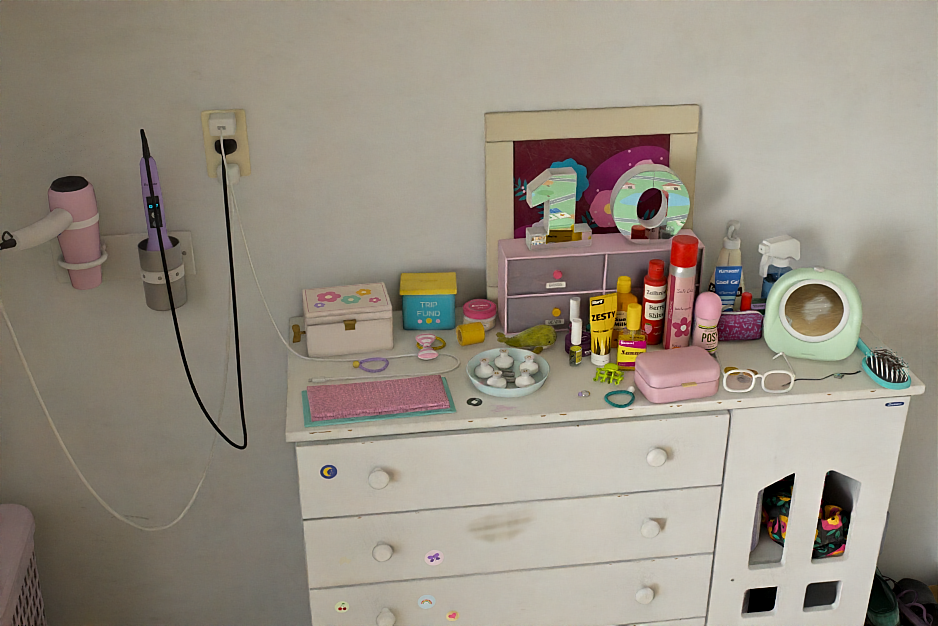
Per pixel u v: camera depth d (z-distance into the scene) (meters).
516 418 1.722
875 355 1.825
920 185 2.105
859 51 1.968
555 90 1.929
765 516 2.041
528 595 1.901
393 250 2.025
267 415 2.147
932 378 2.314
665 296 1.897
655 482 1.827
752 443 1.817
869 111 2.023
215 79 1.844
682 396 1.750
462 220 2.016
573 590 1.909
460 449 1.748
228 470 2.192
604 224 2.021
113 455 2.143
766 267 2.011
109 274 1.967
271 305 2.043
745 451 1.822
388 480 1.726
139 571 2.274
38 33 1.775
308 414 1.719
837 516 1.949
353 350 1.902
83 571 2.256
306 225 1.981
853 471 1.871
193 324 2.040
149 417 2.115
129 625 2.333
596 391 1.786
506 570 1.879
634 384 1.805
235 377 2.101
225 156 1.835
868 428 1.834
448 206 2.000
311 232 1.989
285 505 2.247
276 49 1.835
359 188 1.963
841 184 2.083
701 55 1.934
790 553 1.936
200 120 1.872
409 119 1.918
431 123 1.927
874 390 1.787
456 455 1.752
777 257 2.022
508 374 1.826
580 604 1.926
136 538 2.236
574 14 1.873
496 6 1.850
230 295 1.979
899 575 2.556
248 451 2.178
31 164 1.868
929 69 2.001
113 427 2.115
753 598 2.205
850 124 2.030
